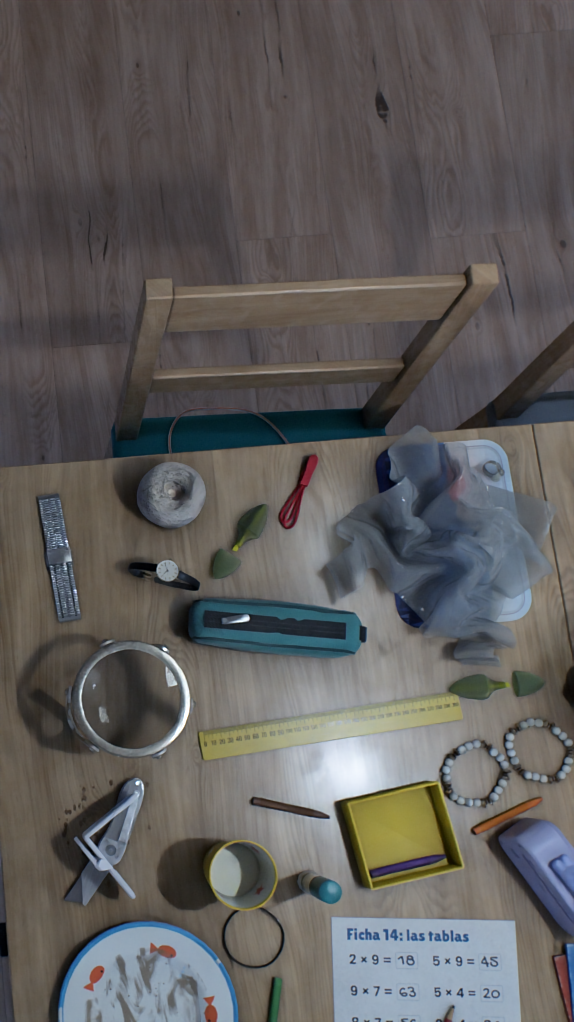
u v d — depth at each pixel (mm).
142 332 1359
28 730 1340
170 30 2344
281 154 2293
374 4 2357
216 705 1346
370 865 1309
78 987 1271
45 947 1295
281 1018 1281
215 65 2330
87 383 2202
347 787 1329
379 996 1285
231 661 1356
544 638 1362
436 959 1292
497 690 1350
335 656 1321
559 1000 1286
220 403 2196
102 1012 1276
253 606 1317
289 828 1320
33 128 2303
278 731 1337
